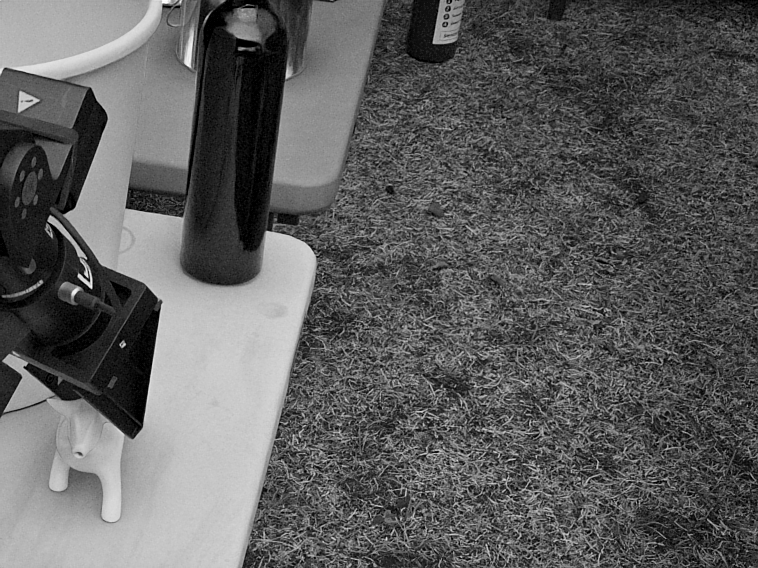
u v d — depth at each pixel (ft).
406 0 12.949
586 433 8.403
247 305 4.522
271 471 7.902
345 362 8.809
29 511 3.747
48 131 3.007
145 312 3.305
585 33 12.683
